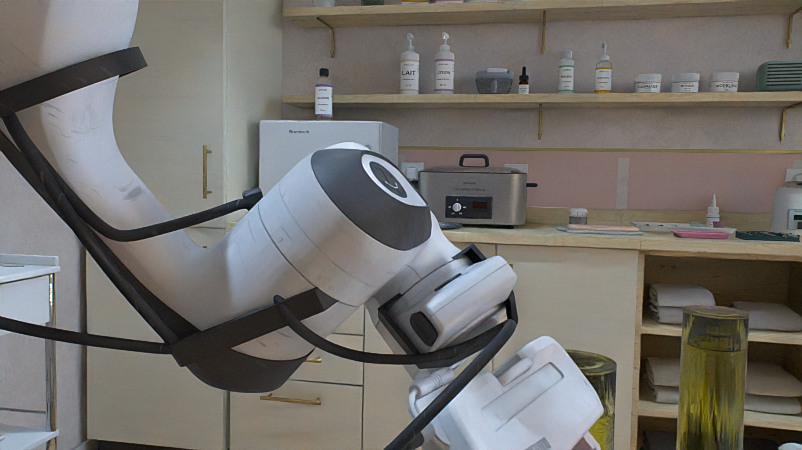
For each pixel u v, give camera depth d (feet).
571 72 7.364
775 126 7.379
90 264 7.435
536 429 1.435
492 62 7.945
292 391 7.052
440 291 1.389
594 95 7.135
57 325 7.252
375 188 1.319
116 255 1.346
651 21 7.560
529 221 7.932
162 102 7.126
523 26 7.845
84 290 7.650
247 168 7.582
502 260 1.406
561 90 7.392
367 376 6.871
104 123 1.373
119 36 1.284
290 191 1.325
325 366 6.957
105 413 7.525
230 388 1.398
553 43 7.789
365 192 1.303
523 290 6.487
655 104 7.272
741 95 6.849
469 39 7.981
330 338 6.925
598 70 7.306
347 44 8.288
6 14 1.131
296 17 7.829
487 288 1.368
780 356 7.469
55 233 7.168
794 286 7.219
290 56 8.448
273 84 8.219
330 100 7.516
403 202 1.349
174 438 7.372
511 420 1.394
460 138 8.083
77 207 1.227
